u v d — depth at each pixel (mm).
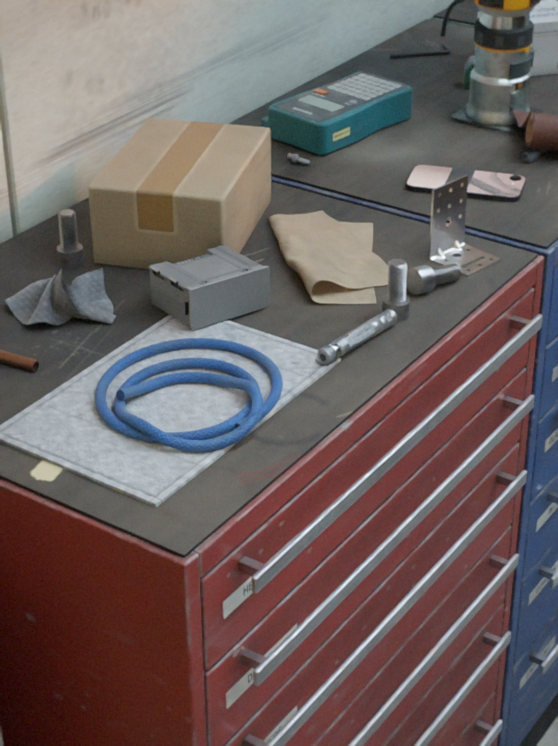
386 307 1591
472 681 1876
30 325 1593
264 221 1815
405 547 1639
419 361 1531
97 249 1704
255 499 1324
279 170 1950
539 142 1950
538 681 2234
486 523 1748
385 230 1791
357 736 1612
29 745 1523
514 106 2110
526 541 1993
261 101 2166
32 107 1756
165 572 1265
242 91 2117
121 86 1885
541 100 2166
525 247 1762
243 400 1452
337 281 1654
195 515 1298
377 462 1448
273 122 2022
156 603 1291
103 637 1361
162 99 1965
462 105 2151
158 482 1334
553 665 2277
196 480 1343
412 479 1600
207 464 1360
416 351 1541
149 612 1303
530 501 1966
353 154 1995
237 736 1423
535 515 1990
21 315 1610
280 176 1936
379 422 1491
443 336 1572
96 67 1833
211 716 1365
